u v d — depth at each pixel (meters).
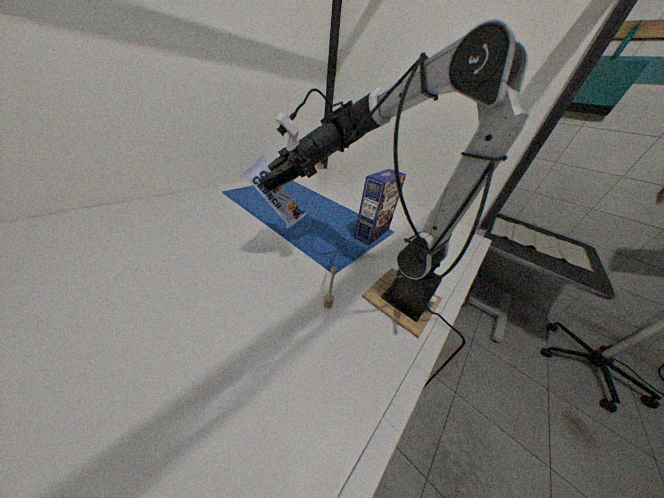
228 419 0.272
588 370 1.257
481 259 0.667
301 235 0.633
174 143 0.693
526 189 1.426
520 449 0.908
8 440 0.233
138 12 0.521
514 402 1.059
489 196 0.775
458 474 0.820
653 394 1.103
